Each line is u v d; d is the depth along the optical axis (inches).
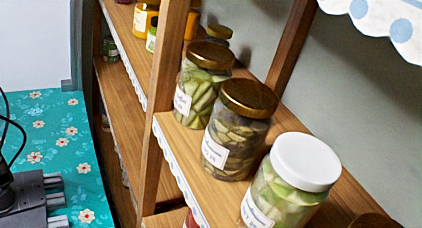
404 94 15.77
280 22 24.75
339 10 6.41
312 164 11.31
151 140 21.82
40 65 37.18
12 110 34.29
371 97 17.86
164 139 18.58
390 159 16.95
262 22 26.90
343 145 20.27
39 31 34.33
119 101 42.27
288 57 22.78
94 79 55.18
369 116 18.14
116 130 37.16
